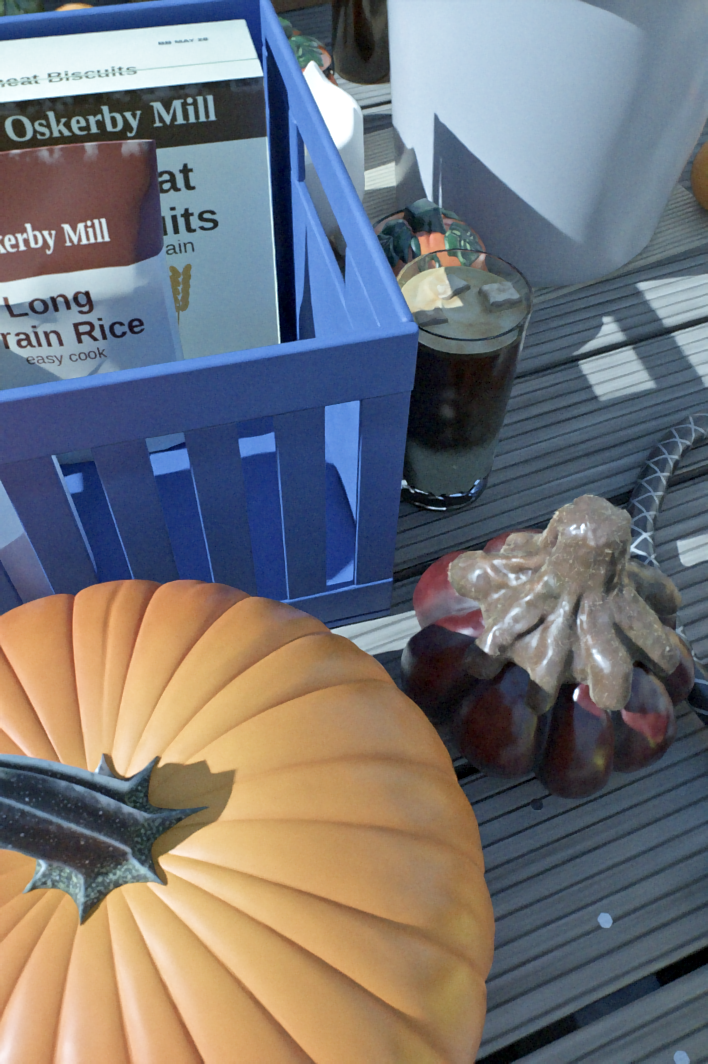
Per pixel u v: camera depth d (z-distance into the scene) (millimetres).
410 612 534
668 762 481
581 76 549
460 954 288
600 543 377
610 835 458
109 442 359
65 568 418
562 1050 403
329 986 249
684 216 759
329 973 251
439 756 327
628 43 531
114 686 294
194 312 595
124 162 455
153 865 260
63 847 241
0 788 226
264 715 288
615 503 598
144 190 465
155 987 240
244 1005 241
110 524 558
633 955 425
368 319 412
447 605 462
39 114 471
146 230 477
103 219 466
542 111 572
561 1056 401
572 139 586
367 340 351
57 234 466
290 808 269
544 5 518
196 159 510
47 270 473
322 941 253
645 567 421
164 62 484
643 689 419
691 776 477
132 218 470
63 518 390
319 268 503
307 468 405
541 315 690
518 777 475
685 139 622
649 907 438
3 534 433
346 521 562
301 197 515
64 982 241
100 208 463
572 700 412
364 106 867
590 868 448
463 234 585
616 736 428
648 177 630
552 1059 400
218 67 484
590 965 422
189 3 513
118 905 254
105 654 303
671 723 427
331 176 428
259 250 568
